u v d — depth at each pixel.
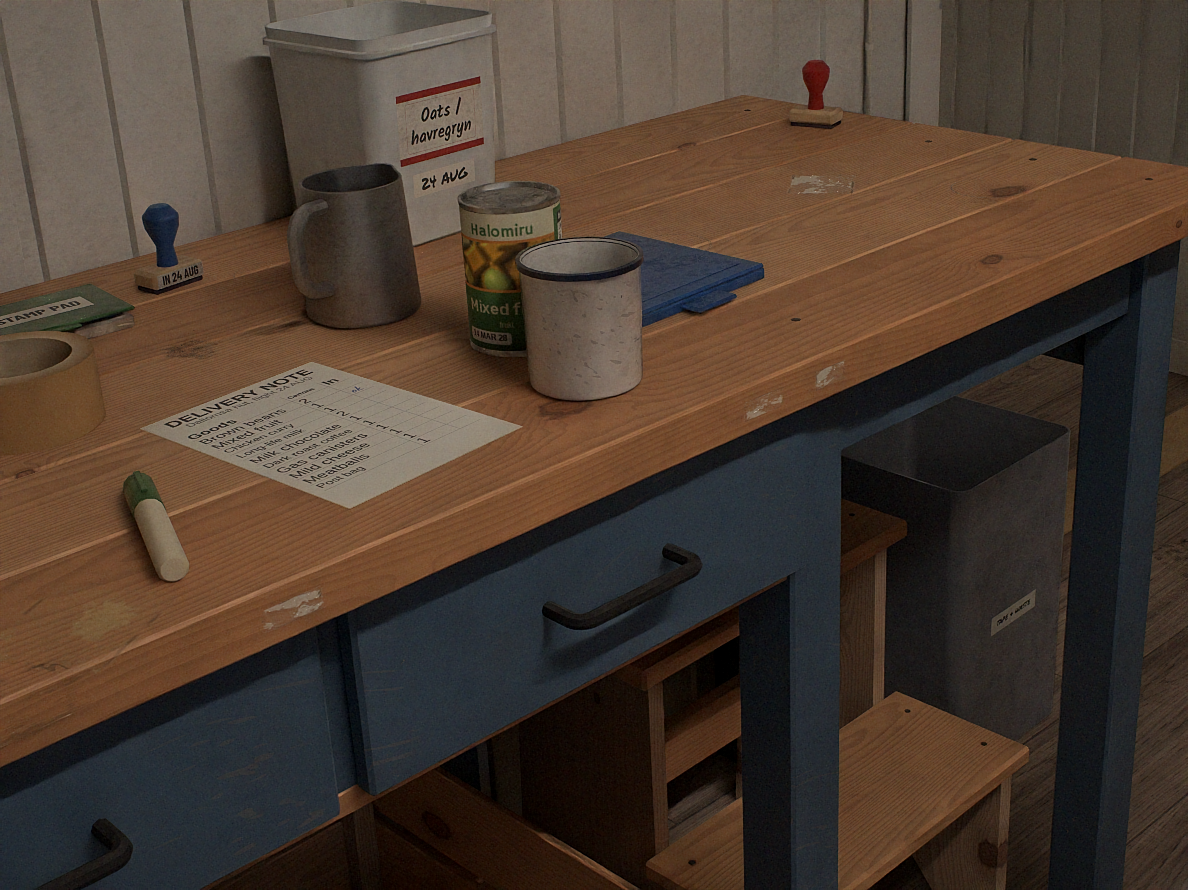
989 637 2.107
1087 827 1.809
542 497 1.034
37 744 0.837
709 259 1.355
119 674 0.859
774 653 1.343
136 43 1.446
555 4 1.755
